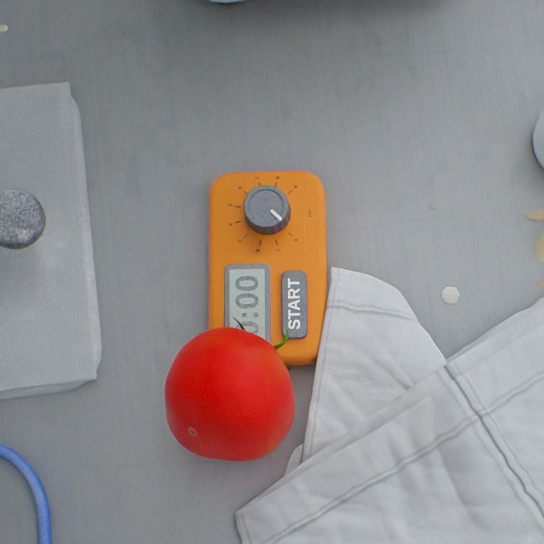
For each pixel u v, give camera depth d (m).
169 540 0.553
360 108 0.589
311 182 0.563
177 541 0.553
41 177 0.576
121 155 0.584
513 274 0.575
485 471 0.542
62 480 0.557
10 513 0.555
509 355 0.550
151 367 0.567
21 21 0.595
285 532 0.549
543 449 0.548
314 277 0.555
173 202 0.580
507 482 0.541
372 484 0.545
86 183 0.582
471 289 0.574
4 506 0.555
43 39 0.594
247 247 0.557
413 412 0.544
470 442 0.542
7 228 0.542
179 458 0.560
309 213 0.560
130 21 0.596
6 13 0.596
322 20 0.597
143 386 0.565
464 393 0.543
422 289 0.574
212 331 0.516
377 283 0.562
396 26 0.596
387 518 0.544
